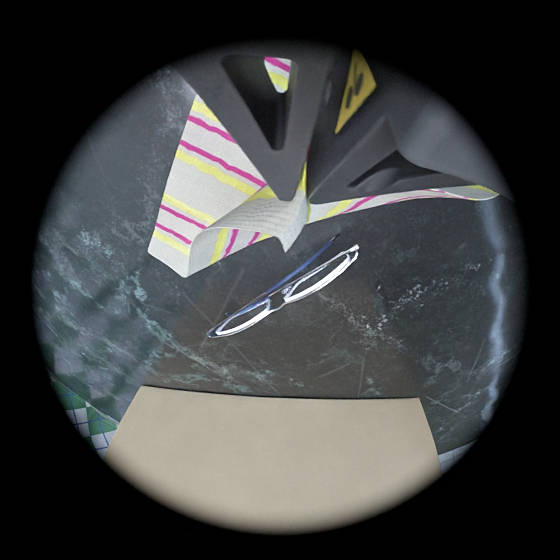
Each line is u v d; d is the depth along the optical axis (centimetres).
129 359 27.2
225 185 14.1
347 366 23.7
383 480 19.2
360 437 23.3
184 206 15.1
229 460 22.2
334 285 17.9
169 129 12.4
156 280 19.2
